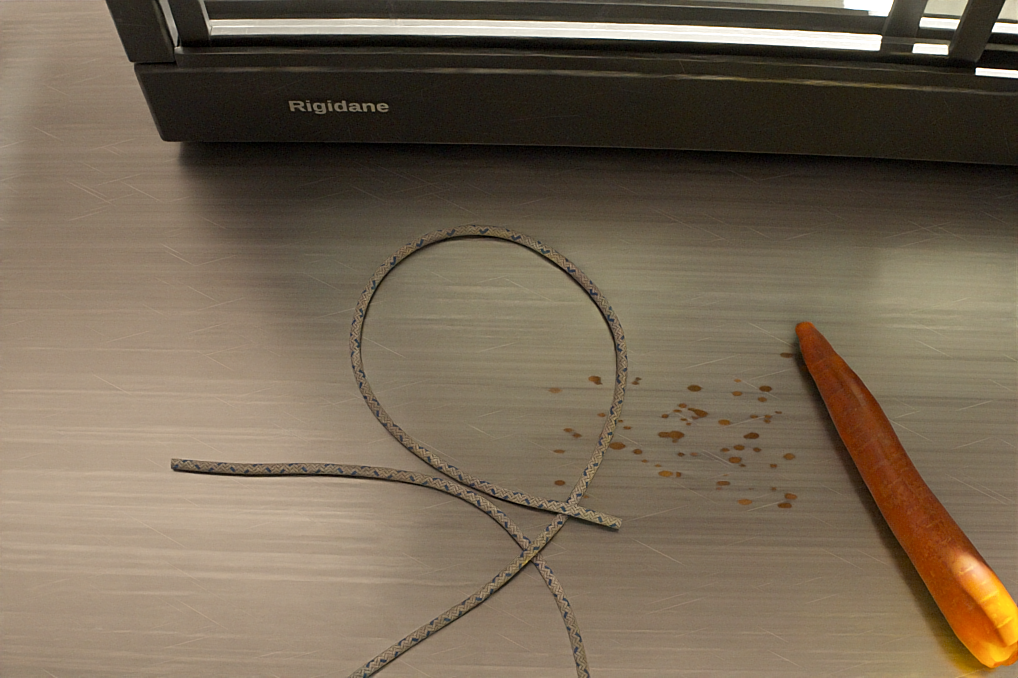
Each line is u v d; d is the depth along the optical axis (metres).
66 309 0.617
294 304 0.618
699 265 0.626
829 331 0.614
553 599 0.566
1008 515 0.580
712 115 0.607
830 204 0.639
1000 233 0.634
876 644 0.559
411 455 0.590
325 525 0.578
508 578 0.562
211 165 0.646
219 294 0.619
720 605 0.565
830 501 0.583
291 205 0.638
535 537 0.576
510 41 0.572
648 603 0.565
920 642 0.559
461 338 0.611
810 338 0.596
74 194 0.640
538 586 0.568
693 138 0.624
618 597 0.566
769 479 0.586
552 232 0.632
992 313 0.618
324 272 0.624
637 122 0.614
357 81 0.590
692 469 0.588
